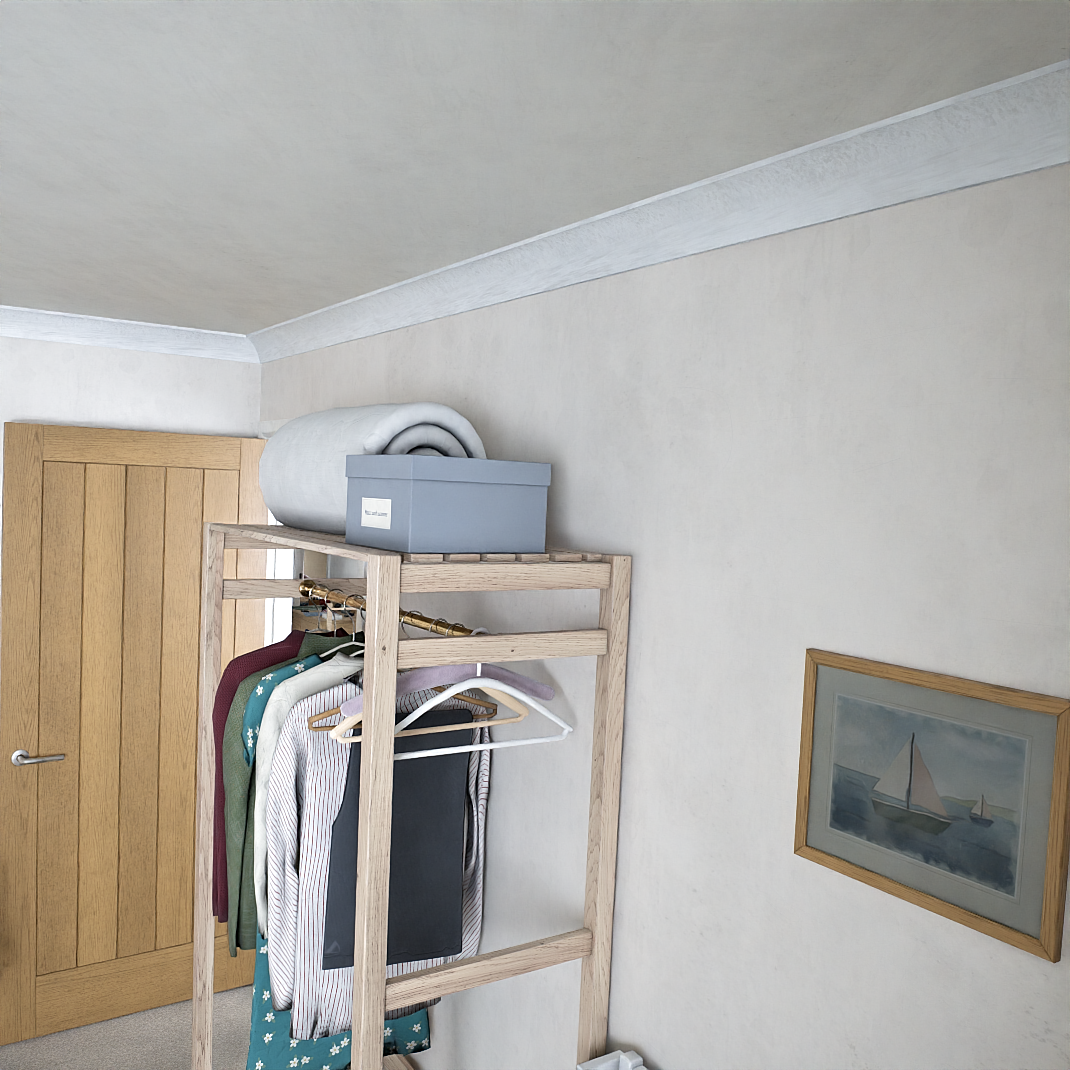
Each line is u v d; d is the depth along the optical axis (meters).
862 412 1.399
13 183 1.724
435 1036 2.441
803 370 1.490
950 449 1.283
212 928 2.361
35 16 1.078
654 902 1.761
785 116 1.276
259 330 3.345
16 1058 3.051
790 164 1.420
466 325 2.343
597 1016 1.821
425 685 1.773
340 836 1.921
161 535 3.290
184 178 1.660
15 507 3.026
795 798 1.494
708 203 1.590
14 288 2.744
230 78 1.232
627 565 1.787
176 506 3.313
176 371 3.427
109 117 1.384
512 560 1.697
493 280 2.180
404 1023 2.344
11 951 3.100
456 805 2.032
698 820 1.670
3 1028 3.099
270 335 3.328
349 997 2.023
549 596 2.045
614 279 1.874
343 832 1.923
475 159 1.503
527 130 1.371
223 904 2.272
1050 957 1.146
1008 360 1.217
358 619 2.804
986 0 0.954
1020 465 1.203
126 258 2.302
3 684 3.039
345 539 1.795
